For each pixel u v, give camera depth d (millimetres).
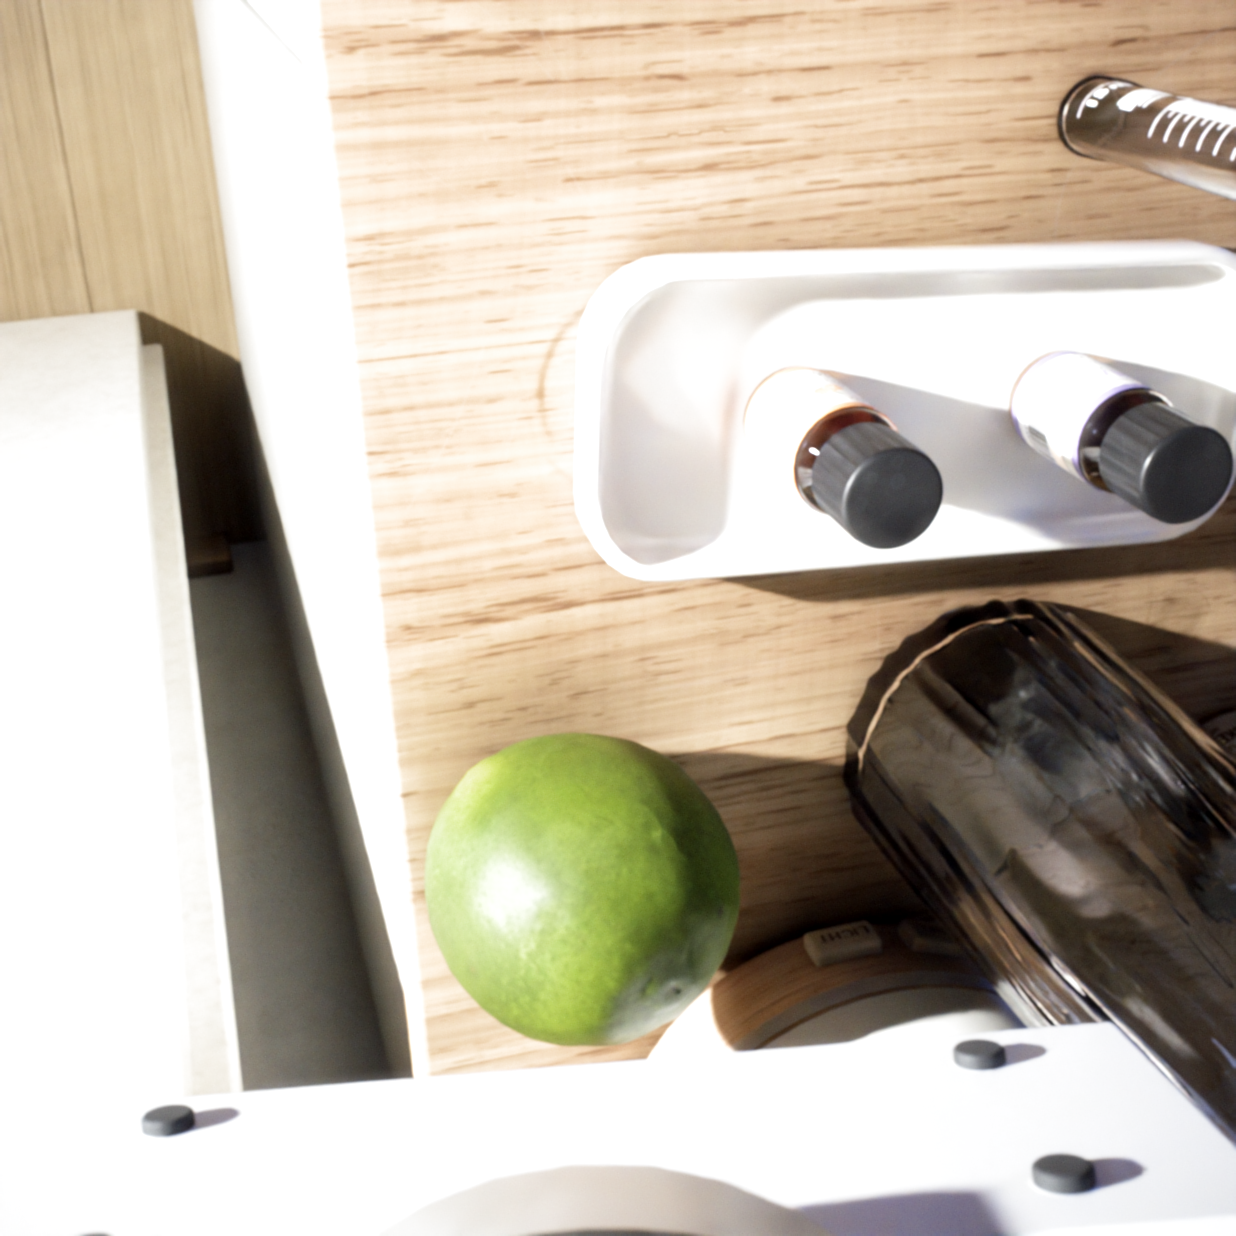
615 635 417
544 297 379
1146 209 409
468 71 355
